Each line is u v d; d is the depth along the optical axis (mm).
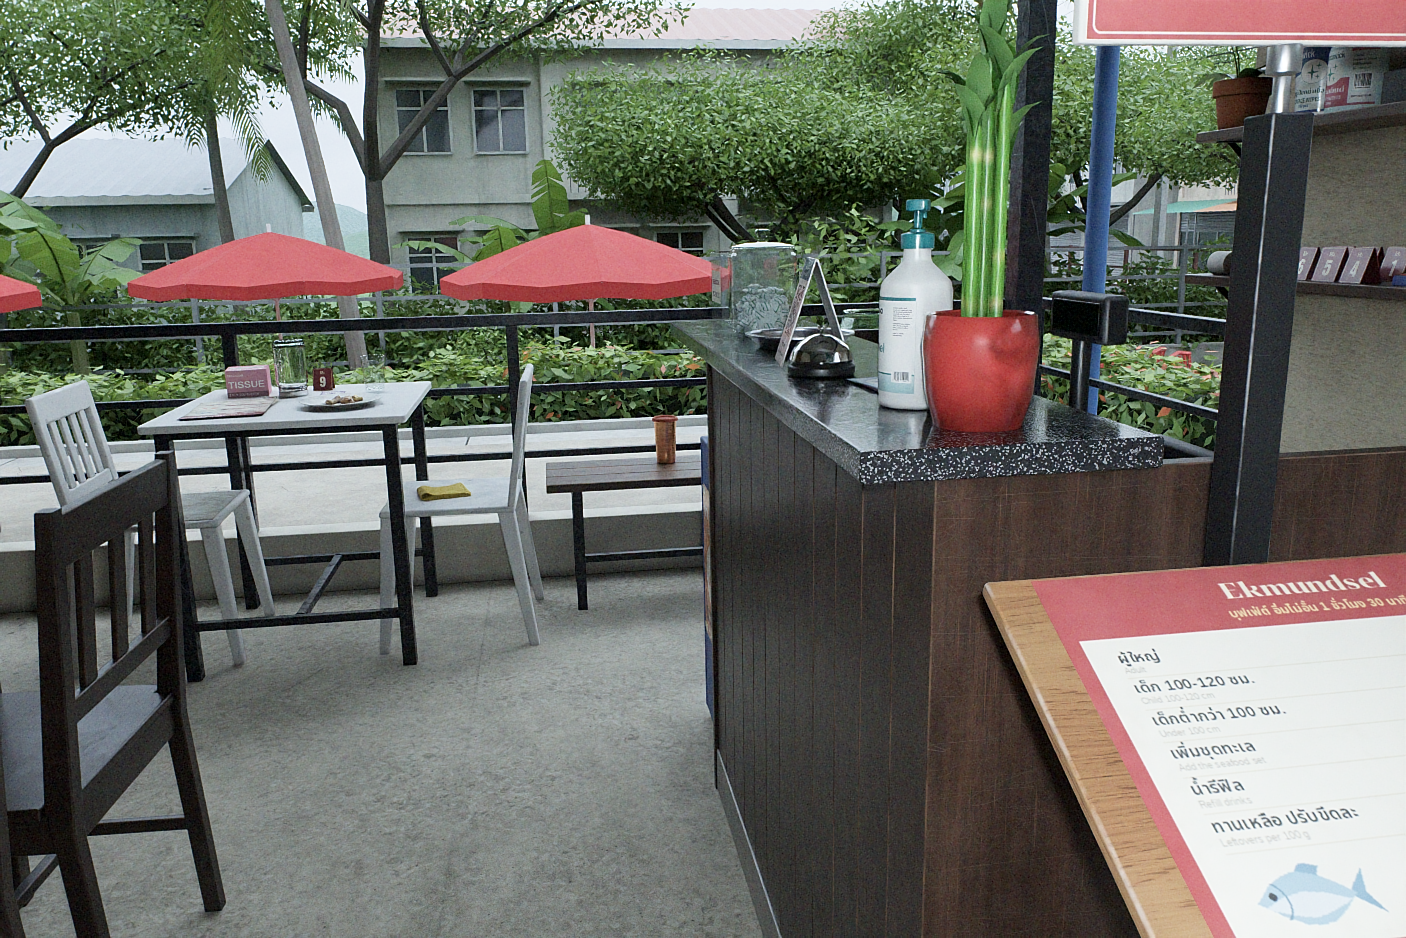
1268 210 719
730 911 1916
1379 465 937
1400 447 951
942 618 905
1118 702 637
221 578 3032
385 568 3088
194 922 1916
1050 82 3562
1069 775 603
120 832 1899
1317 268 2201
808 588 1384
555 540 3783
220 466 3600
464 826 2210
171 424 2793
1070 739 614
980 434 908
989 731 936
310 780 2411
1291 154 713
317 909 1946
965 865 963
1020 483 888
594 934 1860
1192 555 928
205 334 3489
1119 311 1145
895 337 1022
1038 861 974
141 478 1659
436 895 1980
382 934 1872
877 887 1136
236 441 3416
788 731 1559
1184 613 696
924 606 918
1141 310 3250
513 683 2911
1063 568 912
